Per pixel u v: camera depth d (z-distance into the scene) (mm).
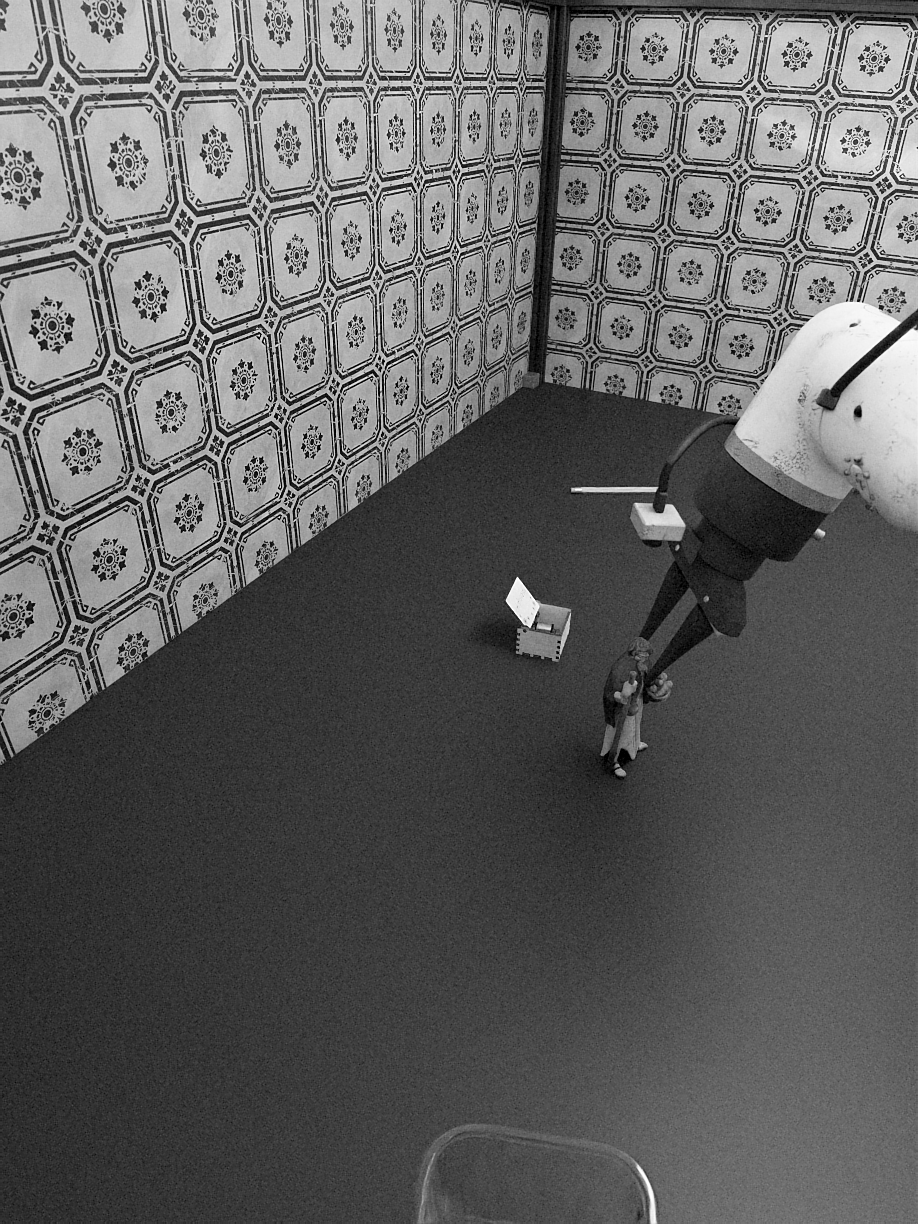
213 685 914
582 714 886
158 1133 526
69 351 745
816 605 1076
